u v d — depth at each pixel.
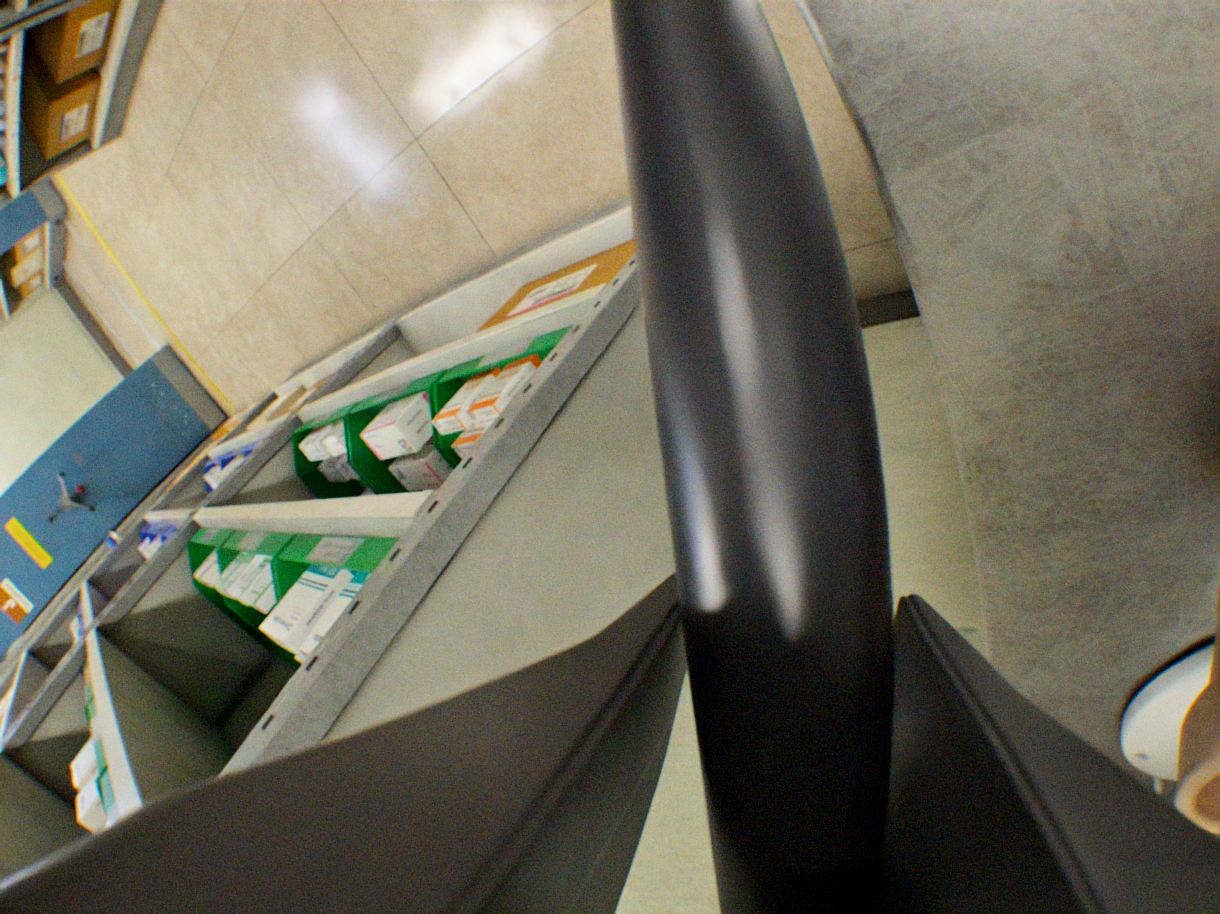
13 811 0.546
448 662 0.431
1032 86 0.095
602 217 1.094
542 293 1.051
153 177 1.852
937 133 0.114
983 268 0.129
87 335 3.386
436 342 1.492
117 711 0.504
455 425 0.775
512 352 0.751
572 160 1.119
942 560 0.549
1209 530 0.130
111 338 3.466
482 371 0.844
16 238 2.209
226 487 1.141
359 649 0.367
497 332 0.782
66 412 3.234
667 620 0.061
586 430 0.585
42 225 2.339
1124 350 0.119
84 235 2.571
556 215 1.230
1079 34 0.081
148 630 0.976
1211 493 0.123
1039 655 0.209
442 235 1.419
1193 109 0.074
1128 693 0.194
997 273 0.128
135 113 1.635
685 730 0.568
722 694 0.052
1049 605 0.188
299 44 1.177
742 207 0.053
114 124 1.650
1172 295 0.103
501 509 0.493
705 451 0.054
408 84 1.147
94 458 2.502
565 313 0.702
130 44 1.286
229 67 1.314
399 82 1.152
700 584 0.055
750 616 0.050
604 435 0.605
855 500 0.050
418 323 1.472
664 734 0.065
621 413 0.631
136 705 0.613
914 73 0.107
